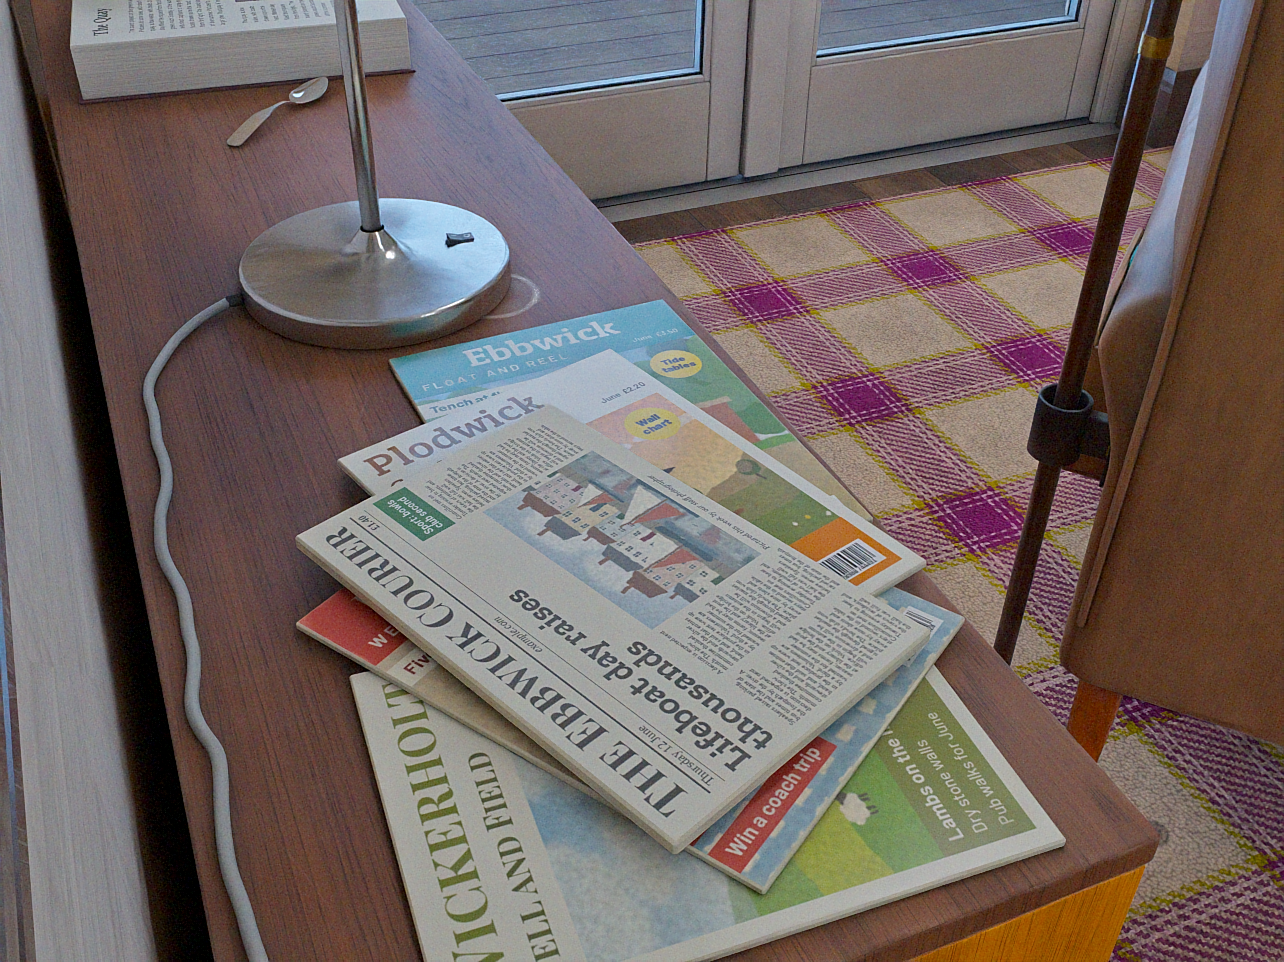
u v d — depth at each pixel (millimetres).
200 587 725
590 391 860
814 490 780
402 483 764
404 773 618
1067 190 2618
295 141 1209
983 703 666
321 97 1296
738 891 569
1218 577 1096
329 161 1176
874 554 734
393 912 564
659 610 682
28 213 994
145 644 1122
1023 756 639
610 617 677
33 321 789
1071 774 631
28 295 800
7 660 244
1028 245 2425
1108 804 617
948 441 1924
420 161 1179
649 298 989
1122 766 1441
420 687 655
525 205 1112
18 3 1806
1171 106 2745
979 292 2281
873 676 647
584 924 555
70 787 452
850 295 2265
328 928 557
